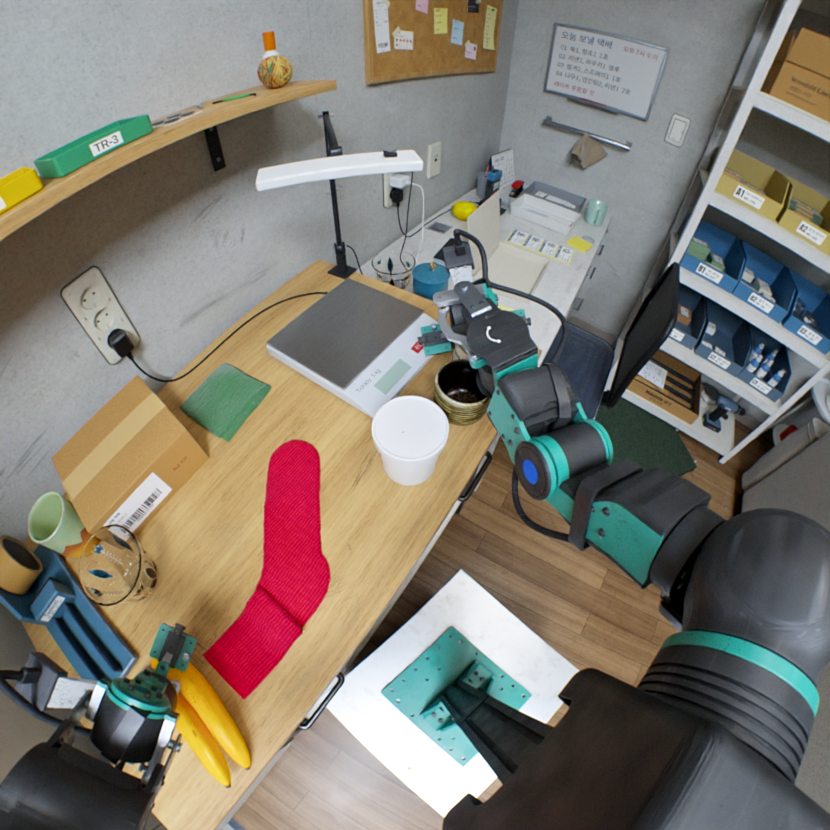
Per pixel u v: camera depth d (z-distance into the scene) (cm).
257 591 44.1
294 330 68.5
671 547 20.2
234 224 64.2
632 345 107.9
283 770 85.1
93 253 42.4
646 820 6.7
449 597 80.1
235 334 73.9
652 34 78.3
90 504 42.2
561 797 10.7
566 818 9.2
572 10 85.7
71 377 47.7
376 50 63.0
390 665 71.0
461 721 40.1
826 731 40.8
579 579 124.7
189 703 35.9
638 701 12.7
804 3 45.3
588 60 97.3
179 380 66.8
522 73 115.4
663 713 10.6
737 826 5.7
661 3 68.9
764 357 131.1
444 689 67.2
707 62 74.9
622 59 90.3
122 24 26.5
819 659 9.6
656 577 21.1
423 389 65.9
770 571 13.4
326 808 78.4
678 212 122.5
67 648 35.7
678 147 103.5
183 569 46.7
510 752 23.1
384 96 76.0
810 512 81.7
